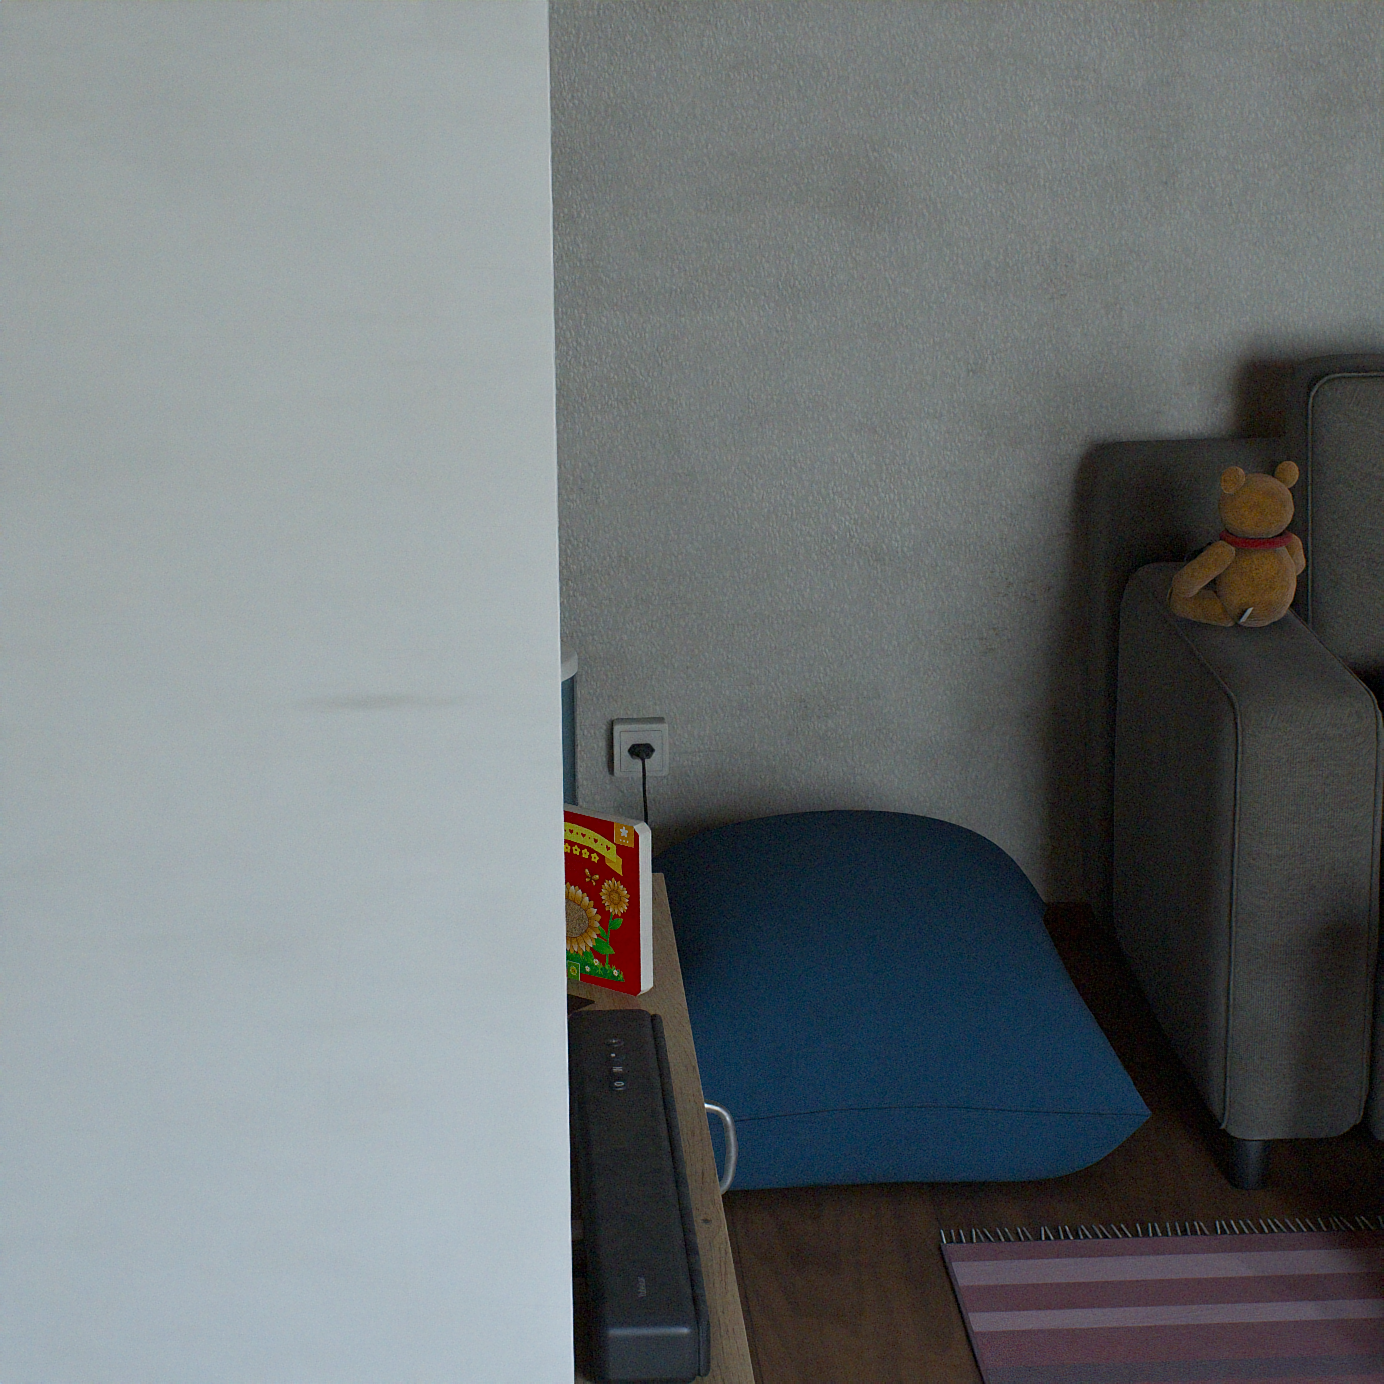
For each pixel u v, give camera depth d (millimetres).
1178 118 4605
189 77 1047
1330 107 4613
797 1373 3598
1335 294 4679
